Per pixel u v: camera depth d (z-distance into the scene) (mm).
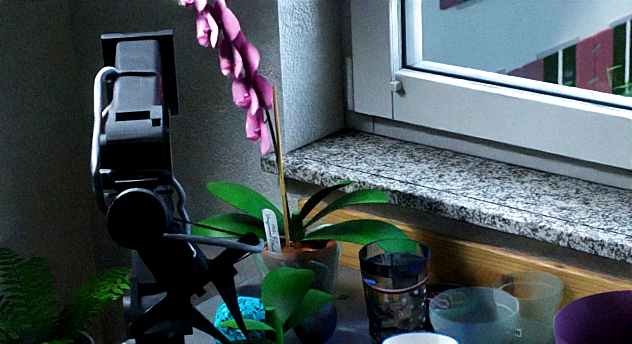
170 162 1739
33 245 2641
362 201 2104
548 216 2108
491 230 2177
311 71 2393
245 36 2366
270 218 2119
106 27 2558
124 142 1721
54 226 2668
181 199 1964
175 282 1664
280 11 2313
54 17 2581
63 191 2669
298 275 1957
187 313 1736
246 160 2442
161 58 1947
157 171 1724
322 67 2411
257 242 1771
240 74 2050
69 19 2607
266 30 2335
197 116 2483
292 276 1958
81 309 2406
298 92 2379
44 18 2566
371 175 2278
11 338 2328
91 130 2658
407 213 2265
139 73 1854
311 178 2320
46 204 2645
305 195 2384
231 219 2195
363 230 2125
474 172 2271
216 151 2479
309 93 2399
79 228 2713
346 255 2335
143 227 1672
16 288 2405
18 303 2397
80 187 2697
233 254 1769
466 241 2193
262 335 2067
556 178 2235
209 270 1778
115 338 2783
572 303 1972
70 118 2650
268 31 2333
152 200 1670
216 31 2031
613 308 2001
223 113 2444
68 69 2626
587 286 2074
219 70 2422
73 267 2720
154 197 1670
